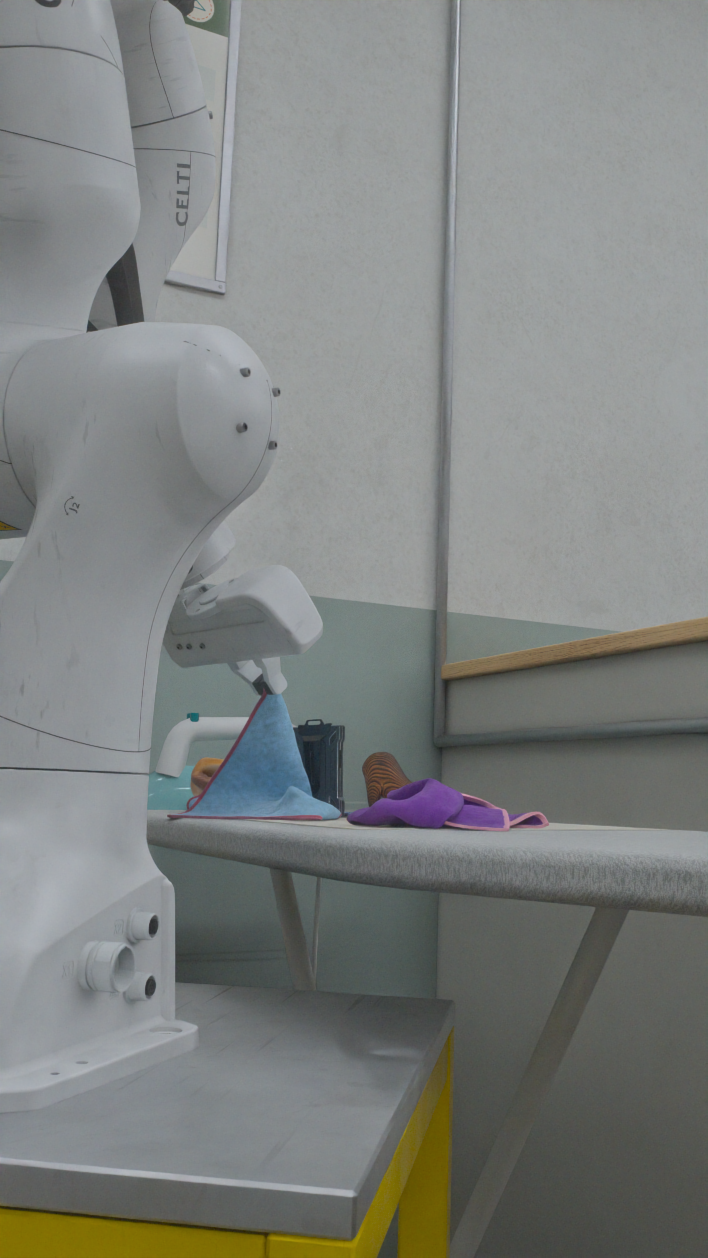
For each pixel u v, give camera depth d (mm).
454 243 1983
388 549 1879
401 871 677
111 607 600
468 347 1996
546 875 611
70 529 587
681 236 2245
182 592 1101
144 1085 516
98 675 596
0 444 615
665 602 2118
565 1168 1479
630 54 2244
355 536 1856
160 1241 395
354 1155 425
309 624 1016
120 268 806
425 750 1863
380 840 701
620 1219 1374
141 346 588
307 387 1851
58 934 525
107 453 582
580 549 2048
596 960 820
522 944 1614
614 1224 1383
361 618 1842
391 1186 480
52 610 589
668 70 2284
